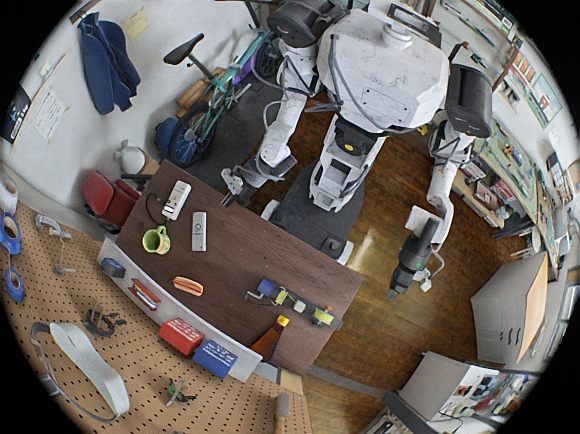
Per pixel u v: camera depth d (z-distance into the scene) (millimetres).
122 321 388
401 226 1687
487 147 1097
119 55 722
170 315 563
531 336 653
